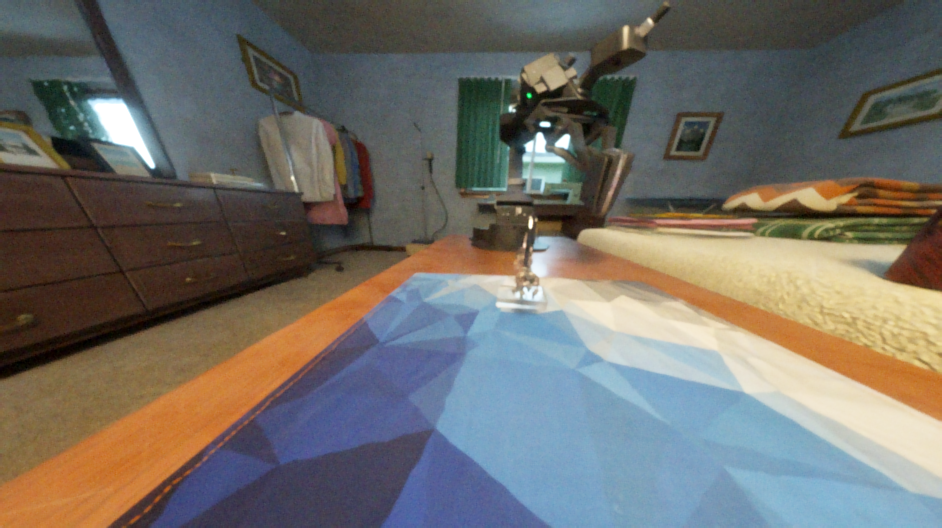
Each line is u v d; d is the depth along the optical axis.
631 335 0.196
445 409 0.119
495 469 0.092
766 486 0.088
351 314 0.224
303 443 0.100
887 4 1.574
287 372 0.144
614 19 1.746
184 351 0.866
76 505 0.079
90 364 0.787
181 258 1.000
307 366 0.149
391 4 1.660
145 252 0.893
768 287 0.328
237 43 1.591
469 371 0.148
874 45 1.666
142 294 0.893
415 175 2.608
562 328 0.205
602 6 1.638
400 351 0.167
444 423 0.111
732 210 0.846
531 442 0.103
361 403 0.122
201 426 0.108
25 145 0.827
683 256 0.482
